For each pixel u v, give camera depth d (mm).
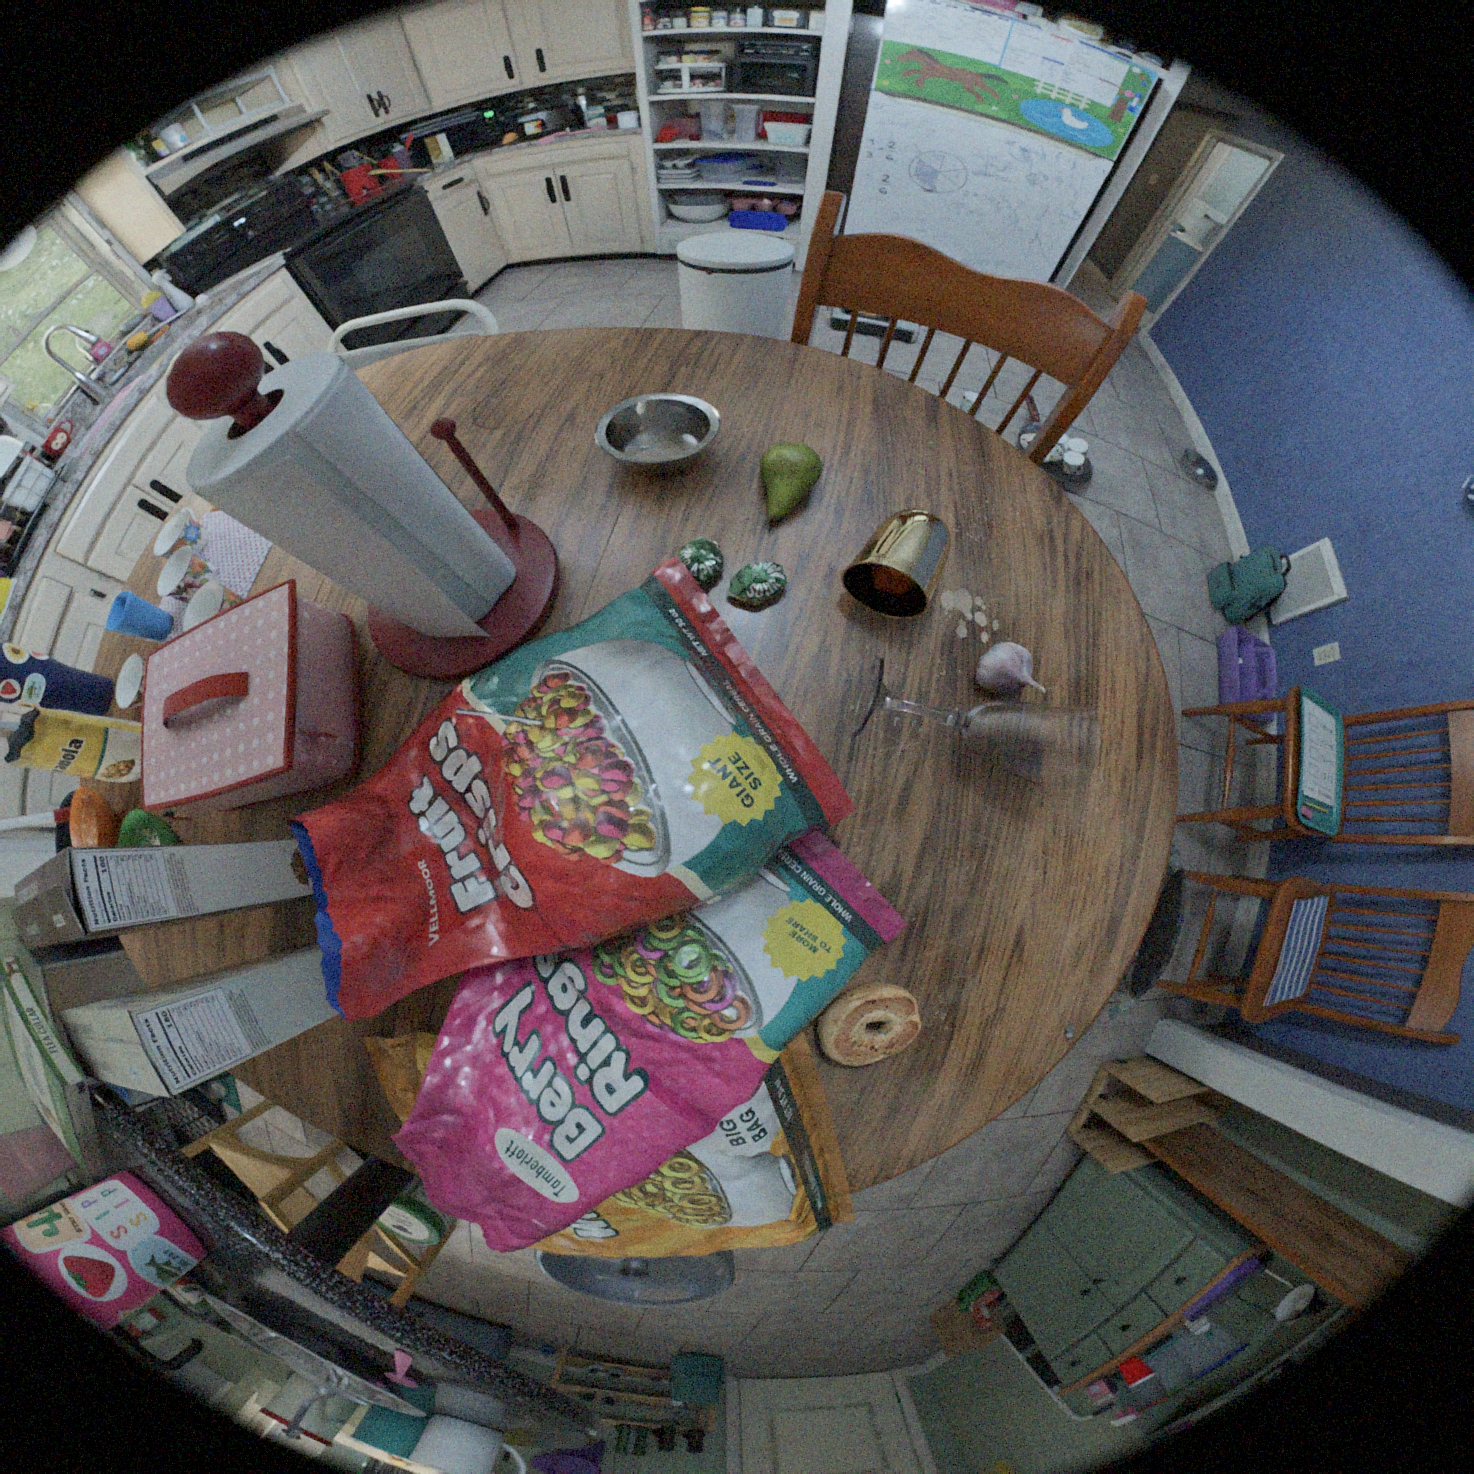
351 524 227
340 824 308
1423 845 414
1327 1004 597
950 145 482
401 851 361
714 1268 587
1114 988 393
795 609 446
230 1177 821
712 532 457
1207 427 1275
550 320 1442
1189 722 1202
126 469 543
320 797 424
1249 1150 541
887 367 1383
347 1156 999
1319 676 916
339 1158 995
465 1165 237
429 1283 877
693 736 304
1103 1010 1086
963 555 455
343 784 426
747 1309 901
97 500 499
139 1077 112
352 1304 84
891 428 479
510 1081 295
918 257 343
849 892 396
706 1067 302
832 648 441
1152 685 437
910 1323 845
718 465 469
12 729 406
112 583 663
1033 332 390
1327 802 708
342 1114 371
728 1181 291
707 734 306
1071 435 1354
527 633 426
